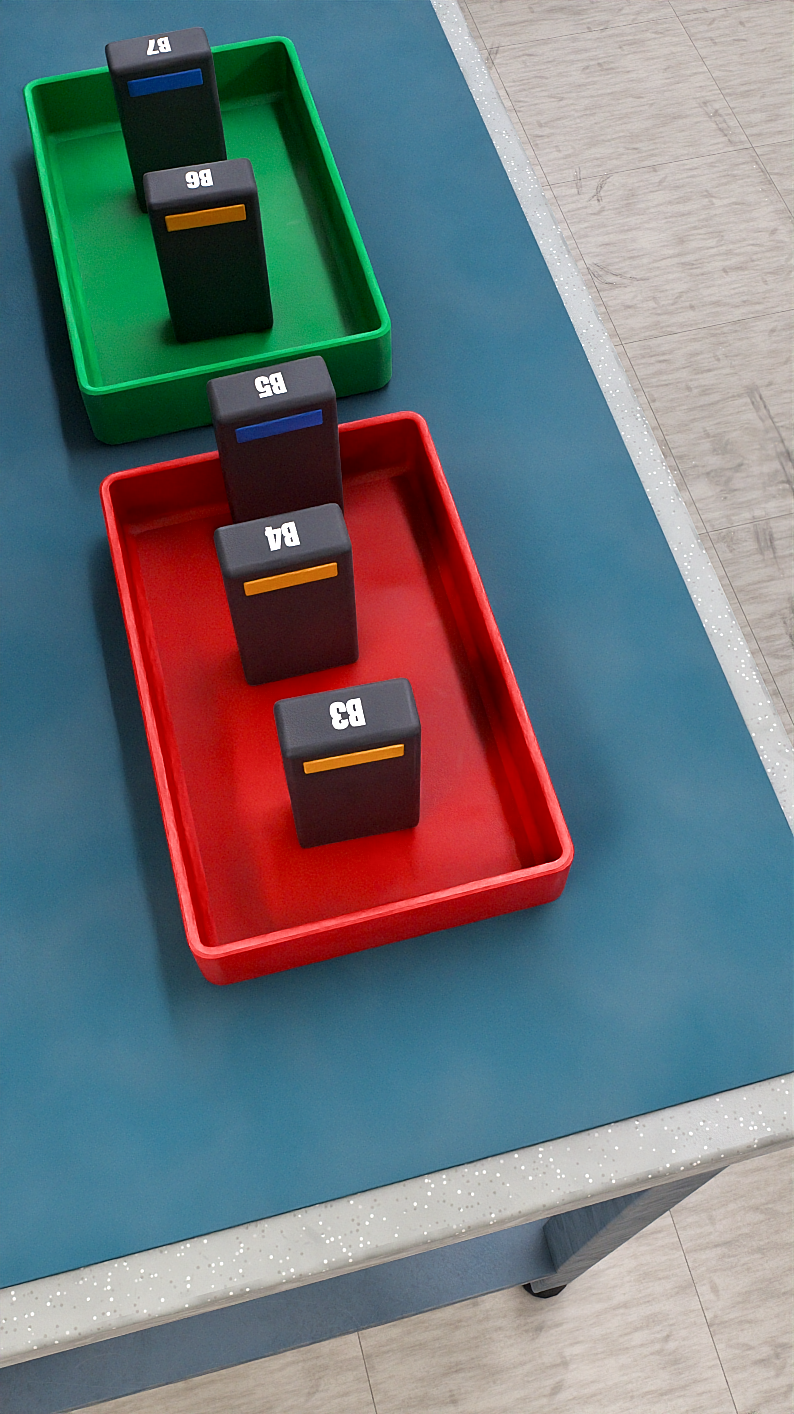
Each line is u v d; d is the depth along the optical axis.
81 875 0.476
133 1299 0.413
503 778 0.488
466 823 0.480
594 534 0.542
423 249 0.616
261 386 0.473
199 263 0.546
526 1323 1.190
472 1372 1.172
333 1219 0.424
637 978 0.457
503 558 0.537
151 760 0.459
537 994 0.455
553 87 1.952
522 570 0.534
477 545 0.540
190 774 0.489
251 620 0.464
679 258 1.790
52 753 0.498
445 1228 0.422
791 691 1.484
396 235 0.621
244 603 0.453
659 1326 1.188
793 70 1.967
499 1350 1.180
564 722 0.502
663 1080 0.441
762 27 2.014
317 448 0.494
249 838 0.478
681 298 1.756
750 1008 0.452
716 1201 1.236
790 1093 0.440
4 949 0.464
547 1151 0.433
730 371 1.698
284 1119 0.436
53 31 0.693
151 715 0.466
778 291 1.761
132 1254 0.419
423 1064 0.444
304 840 0.467
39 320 0.598
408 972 0.459
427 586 0.526
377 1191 0.427
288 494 0.514
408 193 0.633
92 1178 0.428
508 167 0.644
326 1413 1.158
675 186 1.854
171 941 0.464
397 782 0.439
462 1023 0.450
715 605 0.528
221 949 0.427
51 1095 0.440
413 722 0.411
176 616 0.521
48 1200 0.425
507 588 0.530
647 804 0.487
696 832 0.481
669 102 1.936
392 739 0.411
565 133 1.906
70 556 0.539
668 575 0.532
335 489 0.519
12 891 0.473
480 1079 0.442
